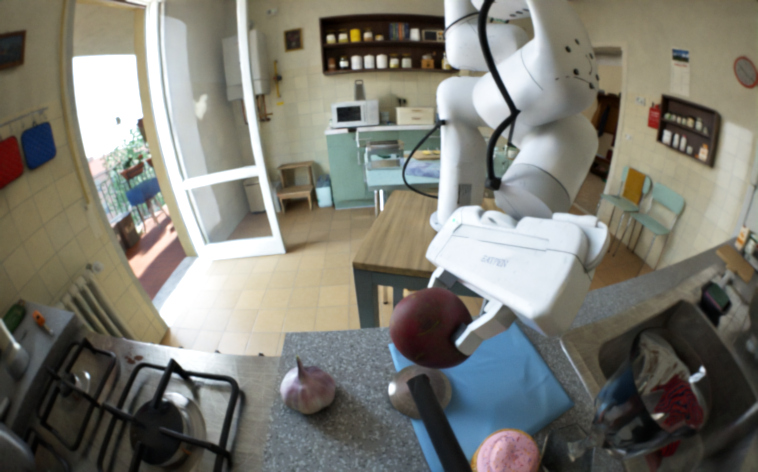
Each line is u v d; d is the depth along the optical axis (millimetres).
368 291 485
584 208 2661
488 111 222
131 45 1744
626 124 1609
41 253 442
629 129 1589
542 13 115
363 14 1822
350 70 2140
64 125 497
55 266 525
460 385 247
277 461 179
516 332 298
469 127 417
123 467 127
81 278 640
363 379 266
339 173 2527
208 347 1255
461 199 478
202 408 241
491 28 294
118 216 2265
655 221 1393
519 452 134
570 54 118
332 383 237
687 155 955
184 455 178
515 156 1488
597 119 3729
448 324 189
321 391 219
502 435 158
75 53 938
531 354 265
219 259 2062
